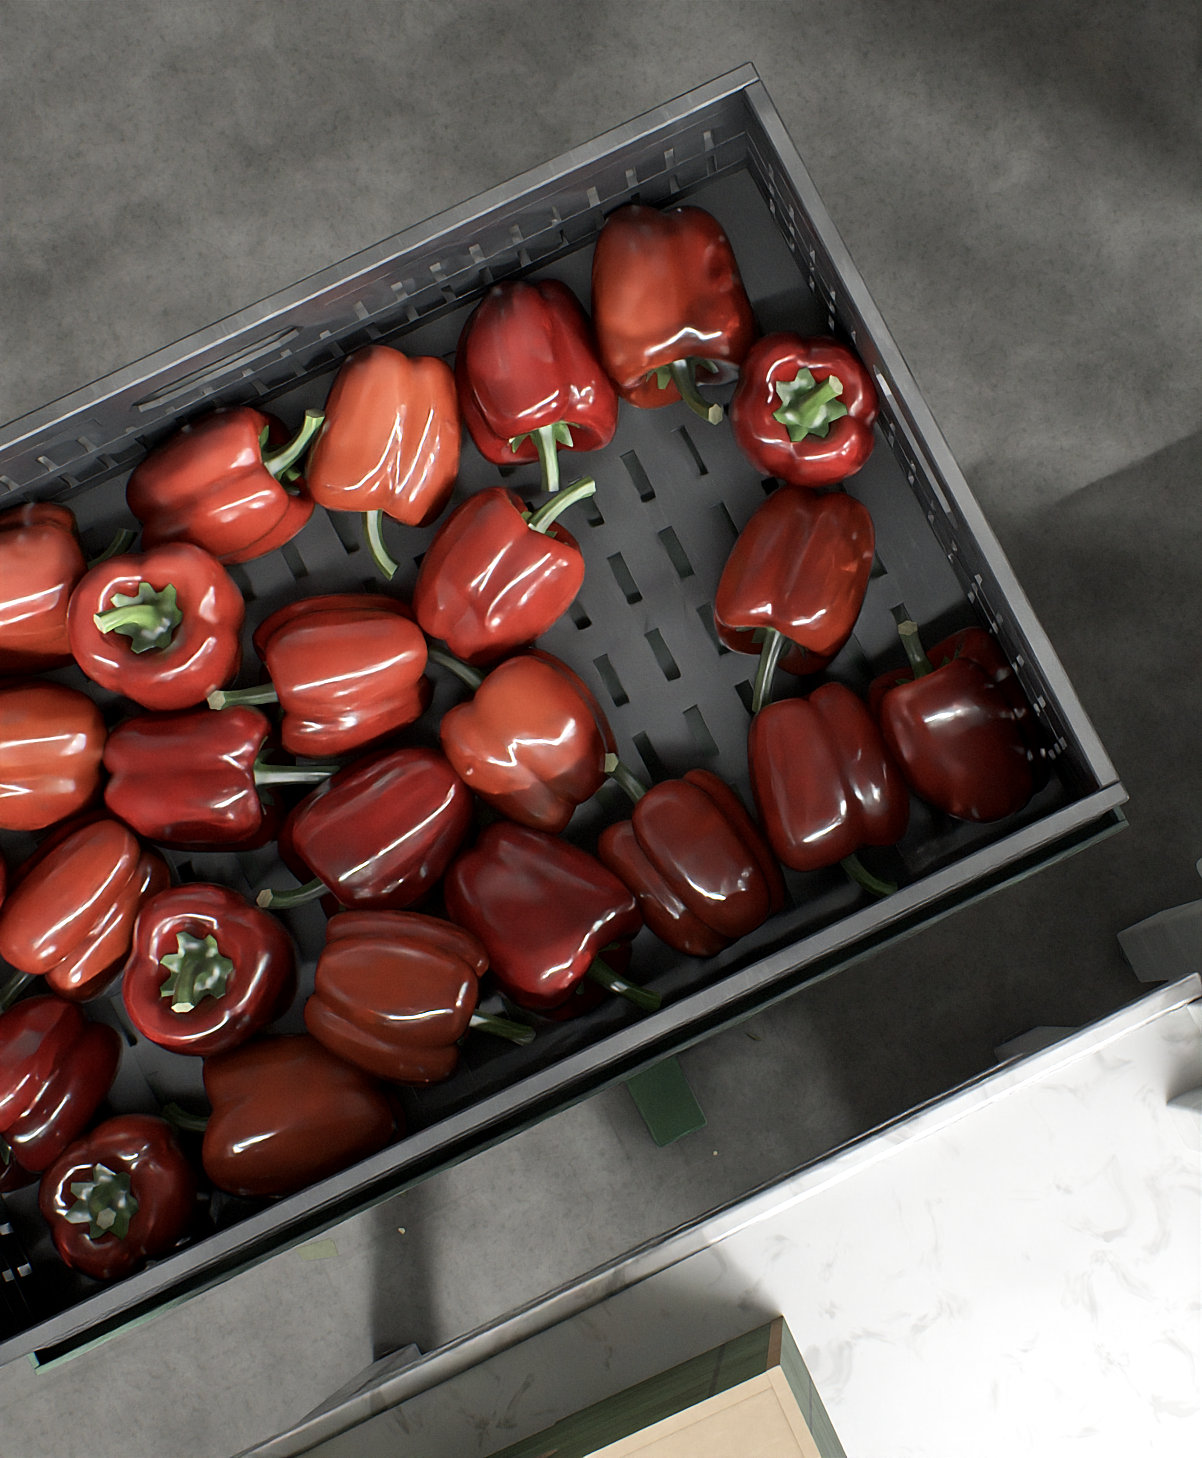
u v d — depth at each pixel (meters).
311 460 1.657
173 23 2.510
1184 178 2.495
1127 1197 1.520
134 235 2.491
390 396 1.648
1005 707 1.640
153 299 2.485
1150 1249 1.517
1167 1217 1.519
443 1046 1.591
